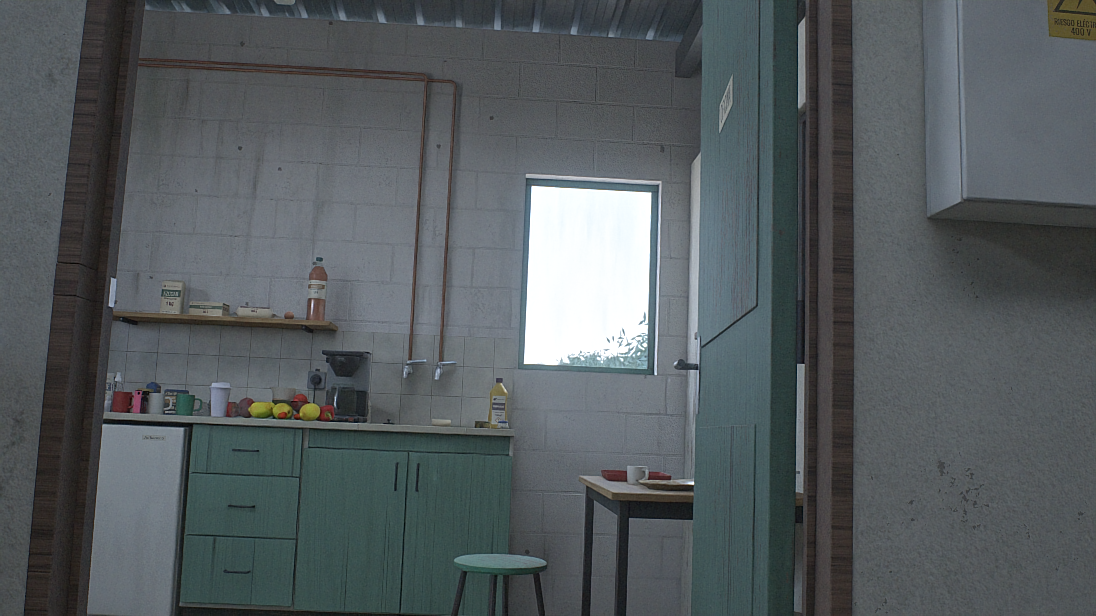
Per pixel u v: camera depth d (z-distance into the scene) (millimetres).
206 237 4778
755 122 1536
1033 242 1292
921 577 1226
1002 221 1284
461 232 4869
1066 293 1286
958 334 1269
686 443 4766
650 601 4708
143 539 3995
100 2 1233
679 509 2662
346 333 4756
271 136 4863
